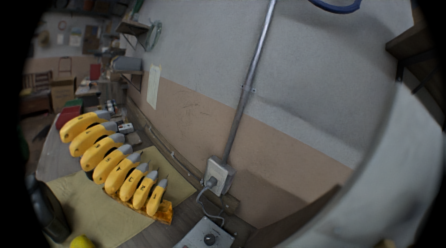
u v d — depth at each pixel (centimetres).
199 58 33.9
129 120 59.5
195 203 35.4
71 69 85.9
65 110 25.2
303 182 24.3
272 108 25.9
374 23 9.0
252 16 23.8
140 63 53.2
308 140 22.8
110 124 19.0
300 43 20.1
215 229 24.5
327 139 20.6
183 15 35.1
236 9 25.2
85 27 82.4
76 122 10.2
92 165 11.6
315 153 22.3
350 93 16.6
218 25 28.8
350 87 16.4
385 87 11.3
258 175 30.3
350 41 14.1
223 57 29.8
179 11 36.0
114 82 67.2
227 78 30.3
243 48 26.7
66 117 23.4
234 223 32.5
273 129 26.6
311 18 17.3
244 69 27.6
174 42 39.3
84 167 9.8
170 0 38.6
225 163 33.3
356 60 14.4
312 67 20.0
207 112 35.4
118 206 20.6
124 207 21.6
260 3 21.9
